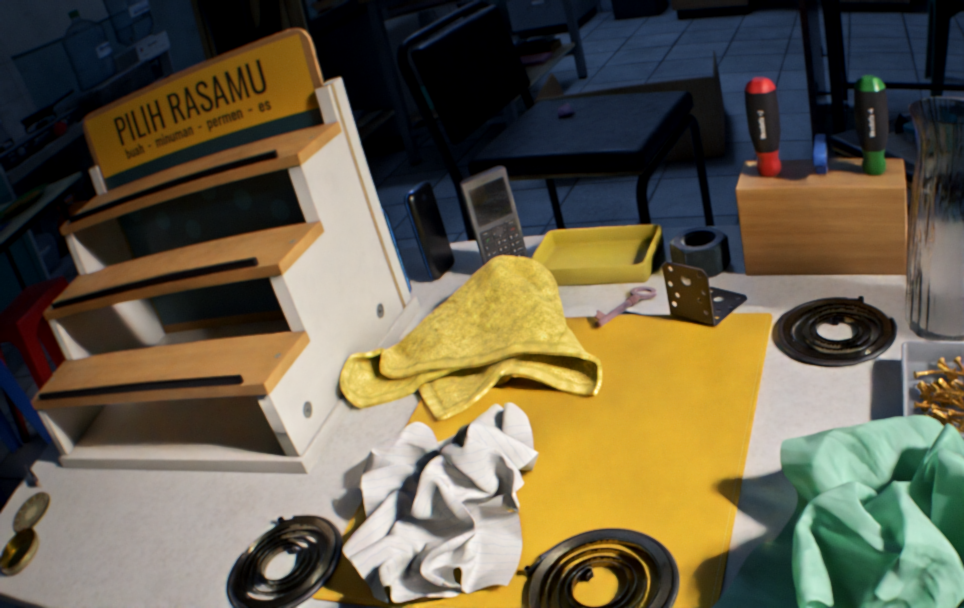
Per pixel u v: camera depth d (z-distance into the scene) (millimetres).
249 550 651
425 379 772
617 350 781
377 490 649
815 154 755
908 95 3182
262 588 626
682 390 724
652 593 570
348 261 769
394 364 809
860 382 705
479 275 830
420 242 906
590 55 4202
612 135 1840
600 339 798
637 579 581
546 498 651
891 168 785
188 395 686
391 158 3457
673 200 2657
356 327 792
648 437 686
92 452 792
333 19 2736
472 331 789
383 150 3550
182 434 778
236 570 636
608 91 2720
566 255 932
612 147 1783
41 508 760
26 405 2066
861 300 786
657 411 708
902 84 2780
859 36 3930
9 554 712
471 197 864
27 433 2349
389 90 3087
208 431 772
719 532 602
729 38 4109
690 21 4520
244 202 806
